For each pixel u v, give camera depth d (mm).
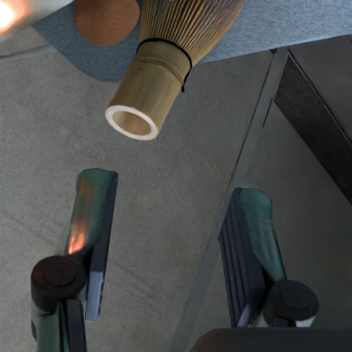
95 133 1064
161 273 1185
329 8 294
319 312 1709
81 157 1037
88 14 340
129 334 1108
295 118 1629
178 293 1222
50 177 983
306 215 1659
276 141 1546
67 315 134
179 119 1246
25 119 947
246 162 1421
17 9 160
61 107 1006
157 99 258
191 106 1279
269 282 159
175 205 1226
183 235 1242
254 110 1466
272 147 1529
